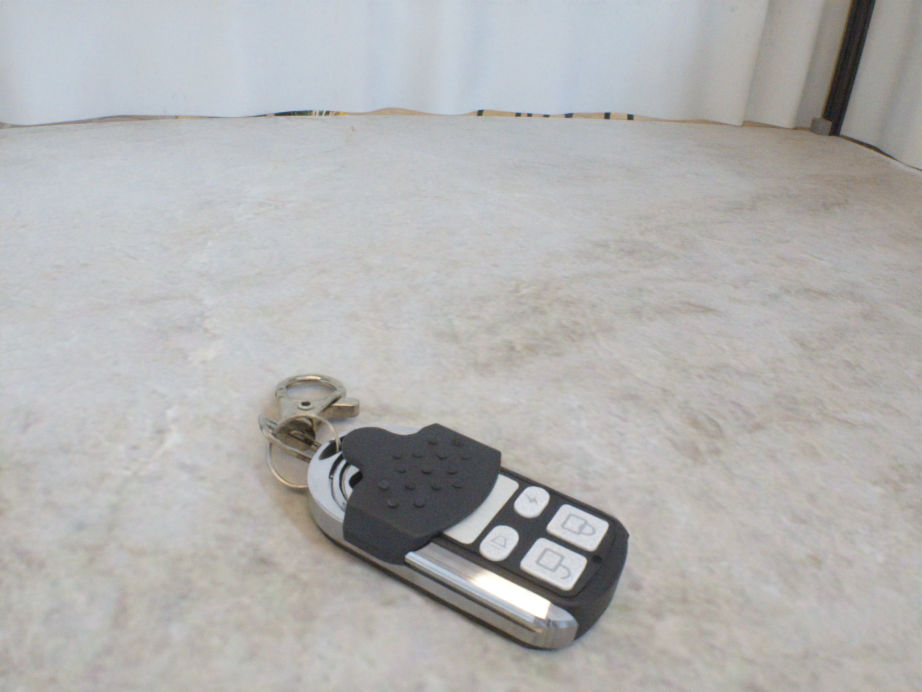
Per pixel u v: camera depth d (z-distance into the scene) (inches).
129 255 13.27
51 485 7.83
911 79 29.94
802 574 7.92
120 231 14.20
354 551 7.47
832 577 7.91
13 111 20.43
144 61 21.59
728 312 13.94
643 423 10.31
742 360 12.29
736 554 8.14
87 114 21.55
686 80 29.99
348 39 23.78
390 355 11.19
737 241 17.68
